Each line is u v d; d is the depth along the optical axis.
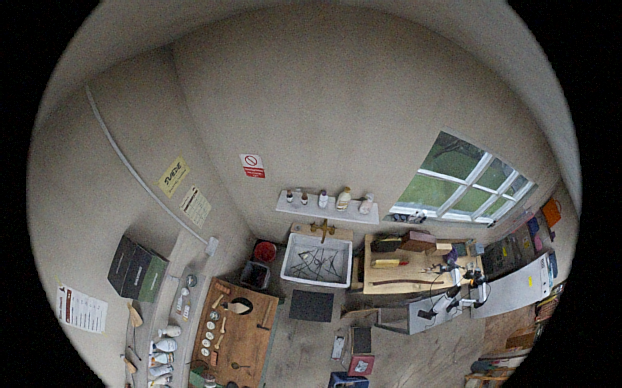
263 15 0.336
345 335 1.442
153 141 0.529
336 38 0.394
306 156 0.885
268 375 1.040
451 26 0.130
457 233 1.258
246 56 0.484
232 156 0.981
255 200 1.366
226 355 0.722
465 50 0.222
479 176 0.713
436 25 0.180
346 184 1.004
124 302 0.286
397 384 0.744
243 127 0.789
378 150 0.756
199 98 0.655
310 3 0.287
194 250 0.931
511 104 0.225
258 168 1.027
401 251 1.355
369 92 0.541
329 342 1.392
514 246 0.821
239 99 0.657
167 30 0.204
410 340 1.222
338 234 1.456
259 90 0.613
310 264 1.498
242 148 0.913
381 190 0.984
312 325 1.558
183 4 0.105
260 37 0.415
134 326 0.232
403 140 0.672
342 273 1.401
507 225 0.927
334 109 0.639
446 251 1.140
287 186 1.129
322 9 0.305
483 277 0.603
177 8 0.109
